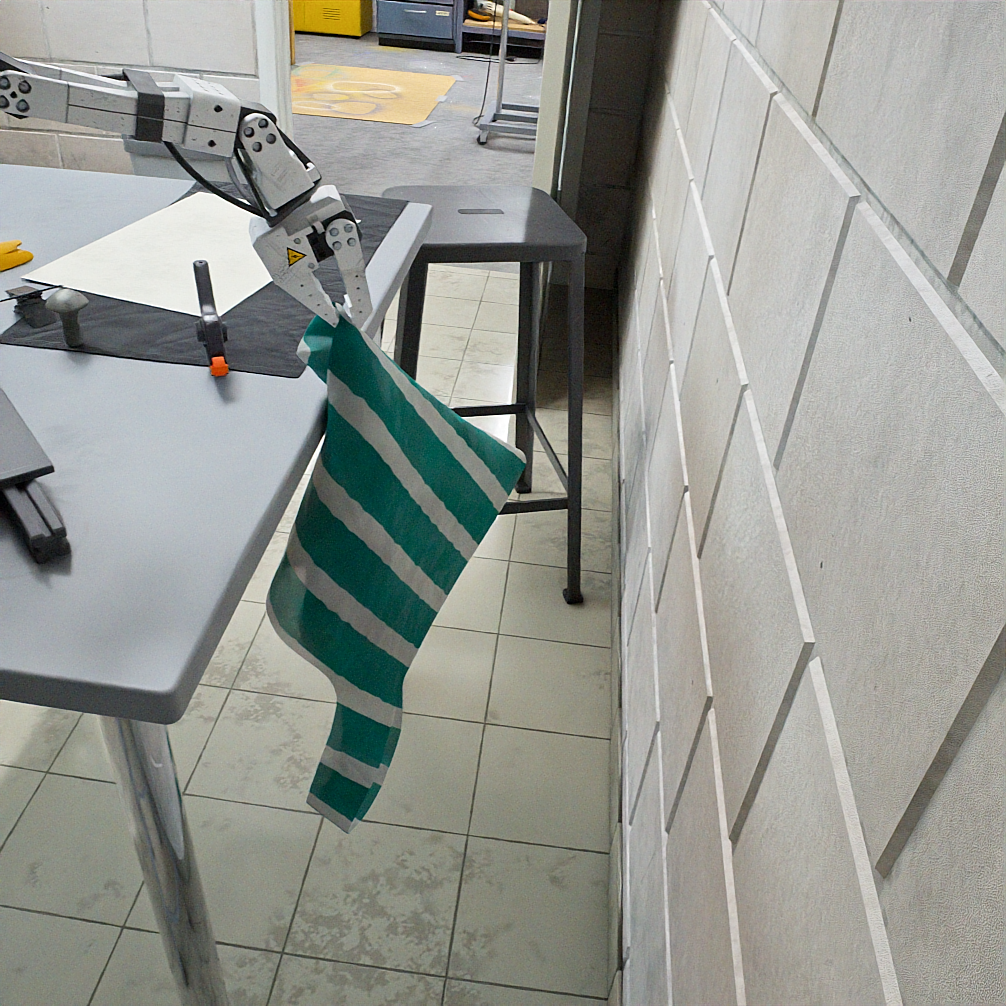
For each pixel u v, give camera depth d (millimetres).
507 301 2727
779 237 706
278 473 610
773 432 656
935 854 332
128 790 582
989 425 331
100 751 1295
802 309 615
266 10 2493
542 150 1840
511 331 2556
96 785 1247
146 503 571
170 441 631
